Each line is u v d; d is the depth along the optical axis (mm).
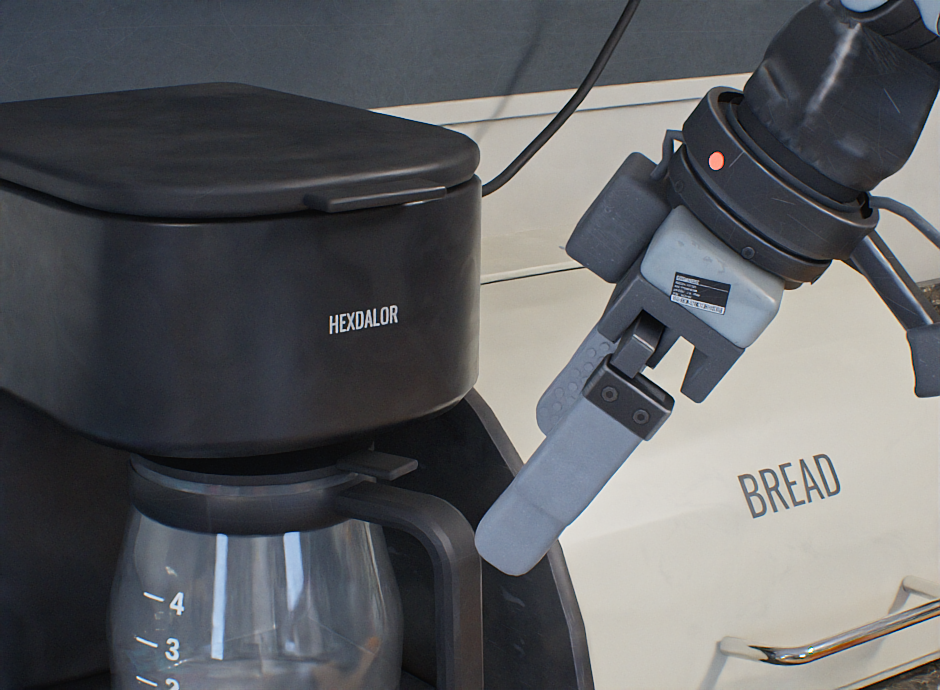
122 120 819
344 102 1099
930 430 1007
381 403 745
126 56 1014
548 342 938
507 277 1003
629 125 1225
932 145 1398
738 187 544
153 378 713
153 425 717
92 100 869
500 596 883
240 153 748
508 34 1156
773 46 563
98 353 720
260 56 1061
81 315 722
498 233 1182
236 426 718
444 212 749
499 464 870
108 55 1008
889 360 1019
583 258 576
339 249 720
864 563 959
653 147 1240
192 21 1032
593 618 863
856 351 1013
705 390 554
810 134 539
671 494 906
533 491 563
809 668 939
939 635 994
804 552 938
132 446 727
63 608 855
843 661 953
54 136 781
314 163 730
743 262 550
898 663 977
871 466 976
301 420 727
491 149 1166
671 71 1236
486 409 881
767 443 948
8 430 822
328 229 716
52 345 741
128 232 703
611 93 1206
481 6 1140
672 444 920
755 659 889
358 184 718
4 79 976
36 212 736
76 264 719
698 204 554
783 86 548
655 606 883
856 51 534
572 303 976
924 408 1012
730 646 897
